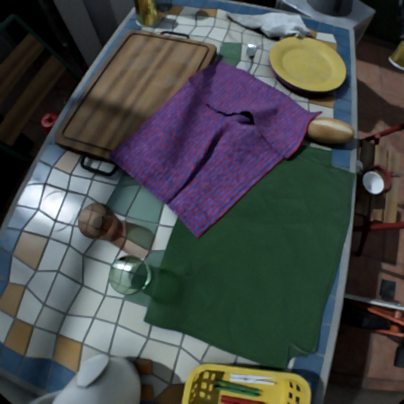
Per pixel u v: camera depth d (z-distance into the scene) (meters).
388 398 0.827
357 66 1.647
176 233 0.484
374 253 1.184
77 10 0.929
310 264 0.463
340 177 0.528
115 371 0.328
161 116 0.549
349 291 1.122
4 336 0.415
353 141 0.567
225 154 0.528
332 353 0.410
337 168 0.535
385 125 1.463
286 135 0.560
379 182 0.751
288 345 0.407
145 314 0.434
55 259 0.471
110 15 1.027
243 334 0.421
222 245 0.480
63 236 0.488
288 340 0.415
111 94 0.580
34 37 0.741
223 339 0.418
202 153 0.524
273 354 0.407
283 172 0.533
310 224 0.492
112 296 0.450
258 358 0.407
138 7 0.657
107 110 0.563
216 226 0.492
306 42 0.651
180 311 0.433
